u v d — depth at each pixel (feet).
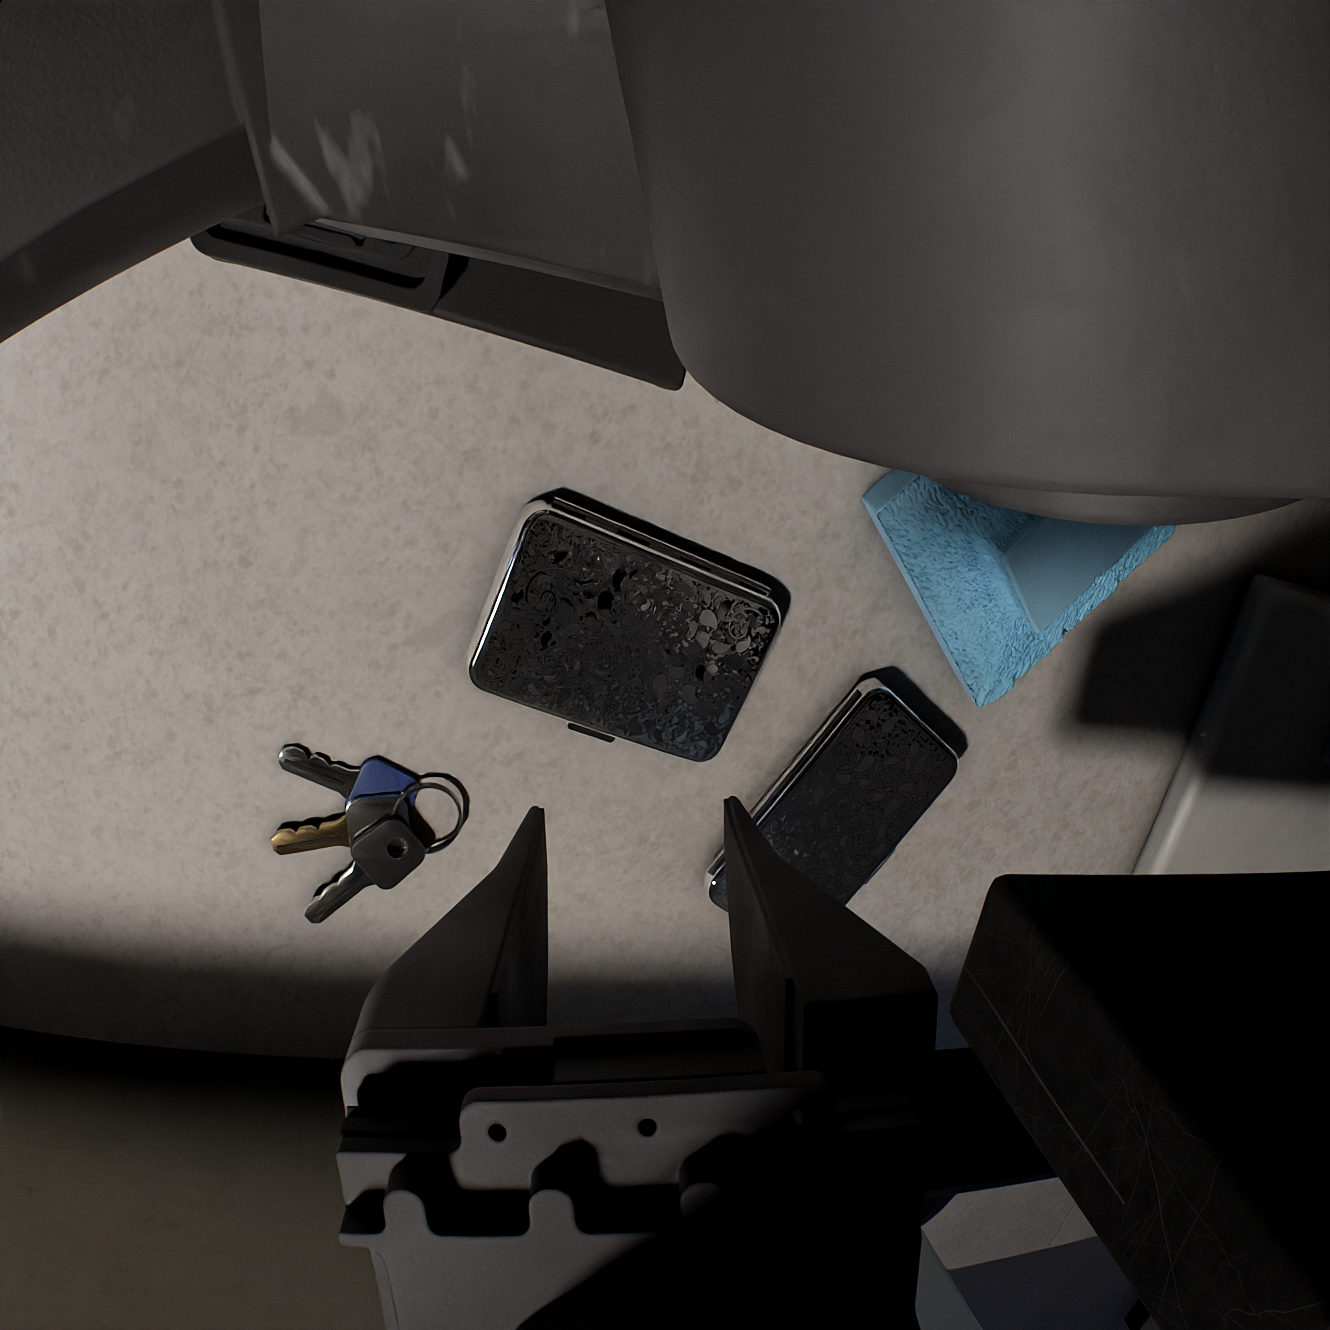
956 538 1.307
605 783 1.395
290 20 0.219
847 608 1.381
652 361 0.740
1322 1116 0.886
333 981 1.415
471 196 0.245
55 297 0.327
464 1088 0.528
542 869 0.747
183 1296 1.117
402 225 0.255
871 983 0.556
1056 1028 1.047
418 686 1.269
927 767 1.479
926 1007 0.544
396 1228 0.474
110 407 1.035
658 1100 0.483
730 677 1.336
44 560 1.078
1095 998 1.008
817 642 1.391
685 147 0.165
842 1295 0.491
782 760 1.454
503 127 0.230
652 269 0.248
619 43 0.177
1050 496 0.188
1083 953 1.062
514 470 1.191
